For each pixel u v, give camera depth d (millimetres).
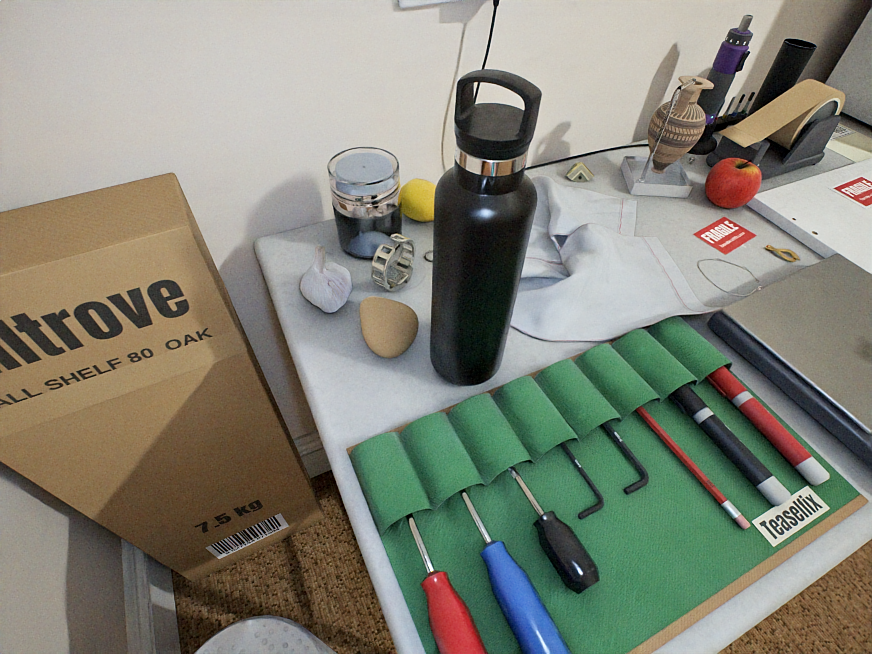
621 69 705
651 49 702
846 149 787
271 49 487
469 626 306
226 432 688
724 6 704
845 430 412
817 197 661
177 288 484
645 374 459
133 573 861
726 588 343
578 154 793
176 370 560
